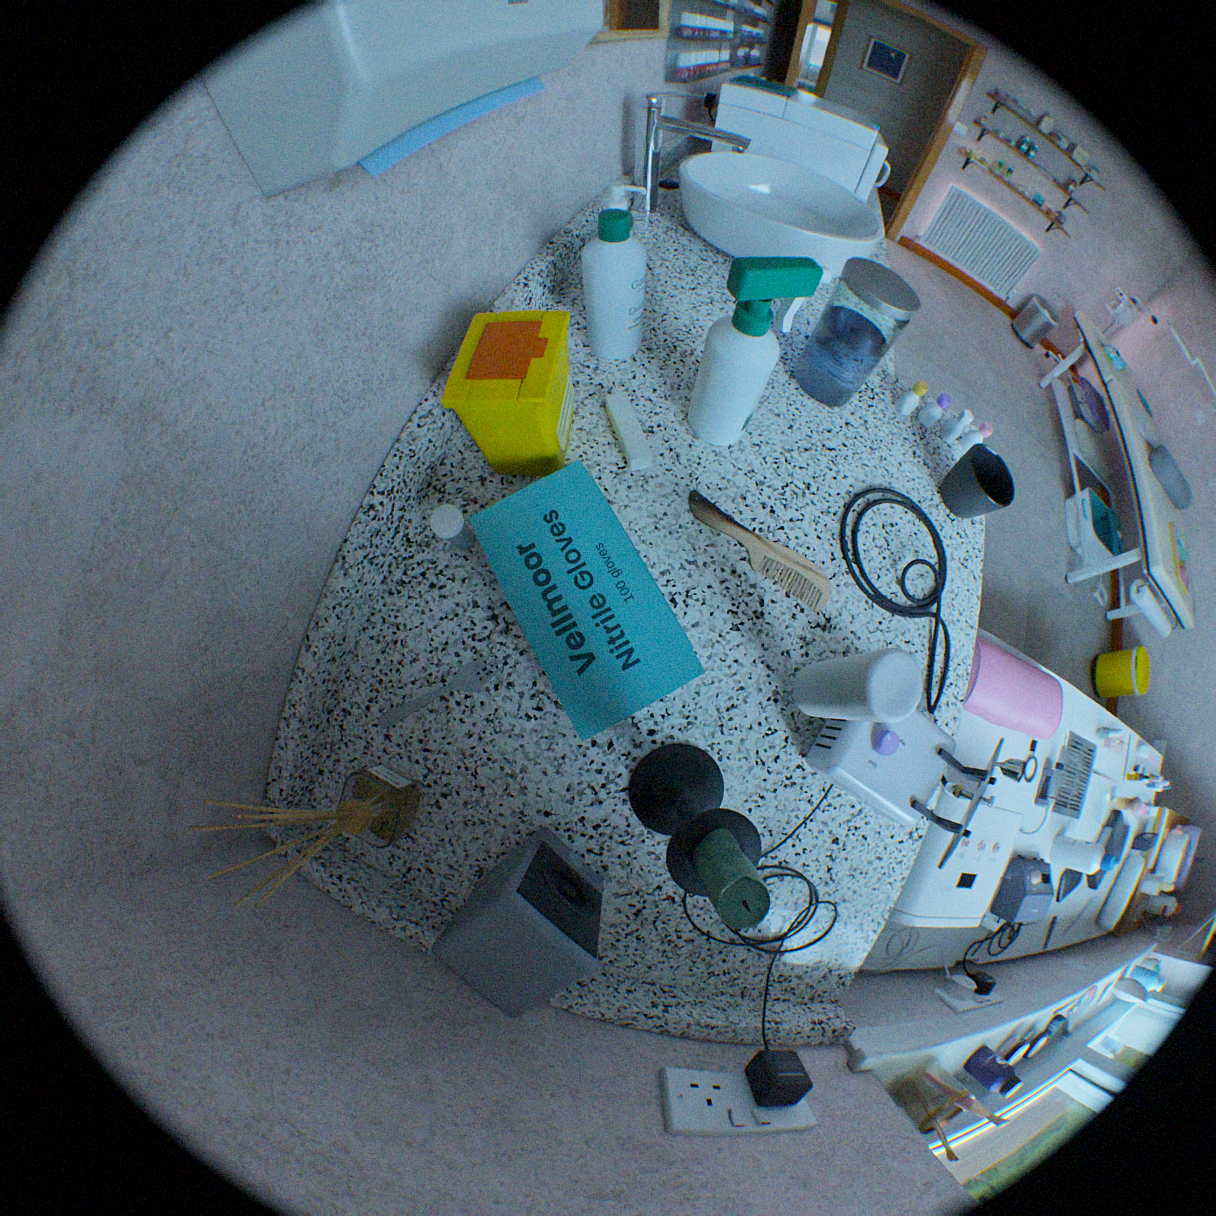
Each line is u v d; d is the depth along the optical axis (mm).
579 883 323
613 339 446
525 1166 99
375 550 401
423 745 405
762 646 425
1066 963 339
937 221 1399
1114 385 866
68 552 89
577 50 121
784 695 414
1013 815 400
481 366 309
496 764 403
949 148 821
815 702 310
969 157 748
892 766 335
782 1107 179
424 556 440
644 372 482
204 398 163
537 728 410
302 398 254
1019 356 1642
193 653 222
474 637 425
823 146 428
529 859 301
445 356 413
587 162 406
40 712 67
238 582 258
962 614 432
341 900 316
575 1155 119
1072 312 1246
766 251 453
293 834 344
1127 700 1096
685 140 573
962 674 419
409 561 439
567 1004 303
